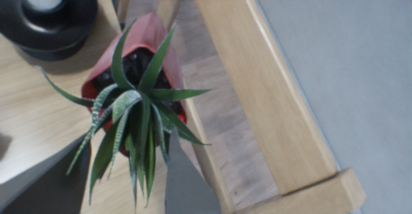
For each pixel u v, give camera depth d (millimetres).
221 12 352
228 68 365
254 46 316
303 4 1415
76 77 332
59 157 123
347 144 1380
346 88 1312
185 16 1481
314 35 1400
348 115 1336
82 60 344
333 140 1449
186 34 1434
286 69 293
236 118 1365
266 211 353
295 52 1537
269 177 1316
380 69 1153
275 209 338
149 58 182
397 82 1106
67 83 325
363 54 1201
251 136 1363
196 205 84
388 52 1109
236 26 334
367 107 1242
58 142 296
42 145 288
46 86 313
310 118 280
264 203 363
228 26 347
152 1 1419
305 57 1484
